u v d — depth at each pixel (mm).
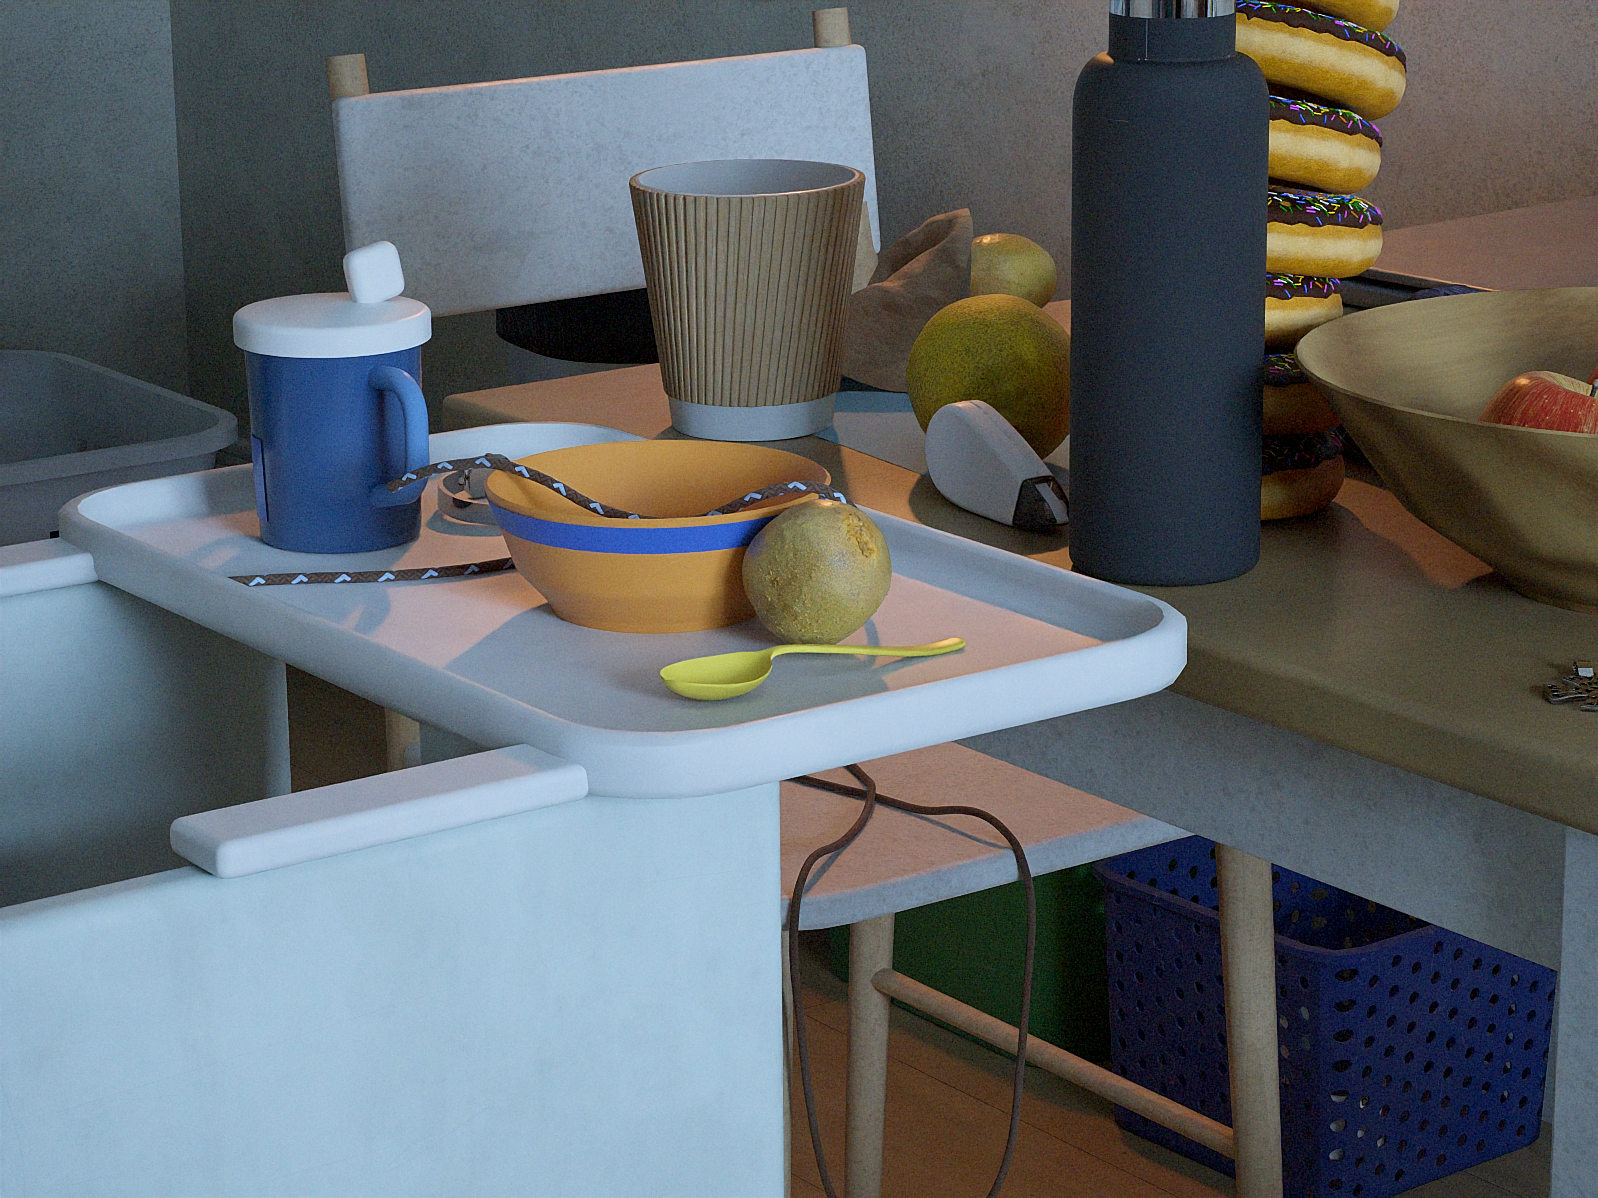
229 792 1549
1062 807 2150
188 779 1537
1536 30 2736
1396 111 2859
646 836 1254
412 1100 1222
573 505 1455
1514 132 2769
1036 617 1402
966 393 1626
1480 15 2777
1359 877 1429
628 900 1255
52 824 1505
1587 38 2699
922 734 1272
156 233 4430
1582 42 2704
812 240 1699
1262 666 1391
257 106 4255
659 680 1330
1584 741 1292
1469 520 1413
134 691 1514
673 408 1745
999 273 1955
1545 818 1347
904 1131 2871
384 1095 1215
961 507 1601
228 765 1546
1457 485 1400
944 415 1600
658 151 2337
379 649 1321
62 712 1498
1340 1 1535
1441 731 1322
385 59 4018
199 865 1168
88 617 1496
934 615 1406
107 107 4363
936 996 2503
